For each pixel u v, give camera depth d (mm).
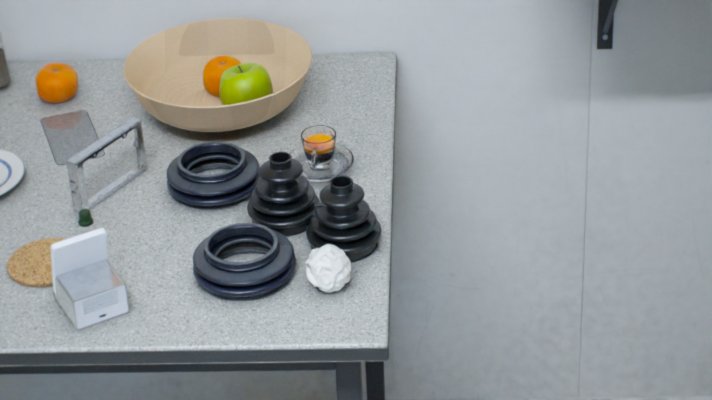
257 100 2177
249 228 1980
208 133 2263
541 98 2500
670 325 2701
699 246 2622
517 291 2678
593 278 2660
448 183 2580
